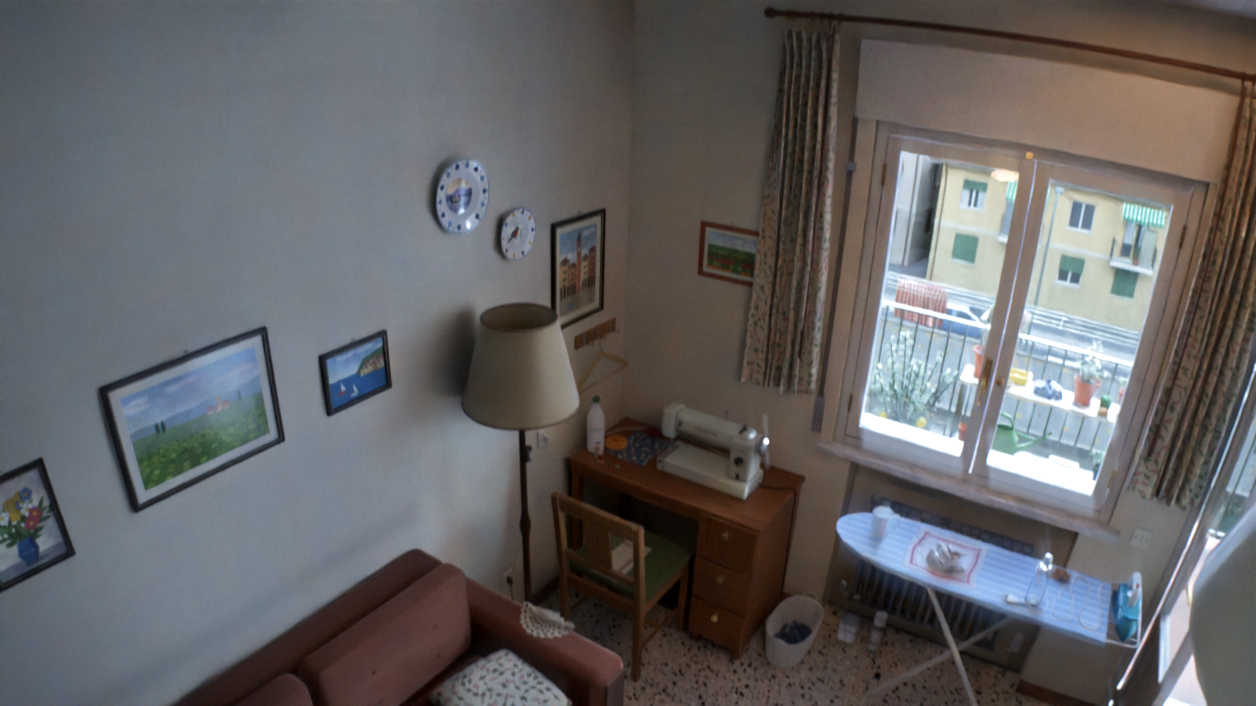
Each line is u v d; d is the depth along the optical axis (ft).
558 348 8.642
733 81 9.772
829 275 9.946
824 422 10.696
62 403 5.234
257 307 6.618
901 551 8.924
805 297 9.771
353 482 8.154
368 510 8.445
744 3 9.303
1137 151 7.204
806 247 9.547
